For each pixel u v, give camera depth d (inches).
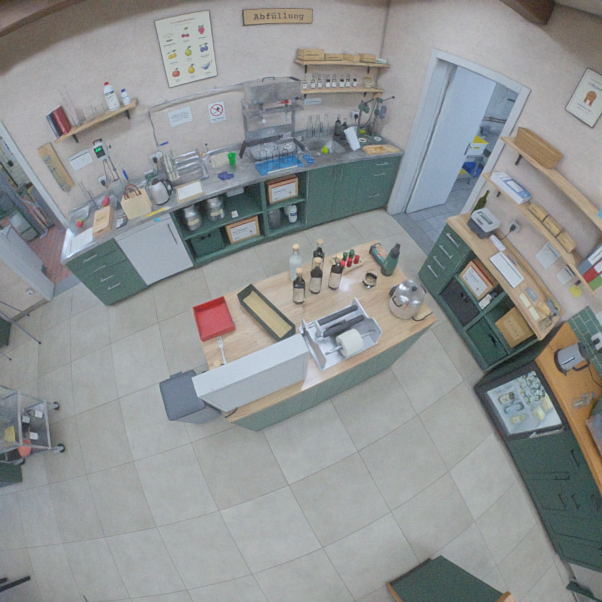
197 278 103.44
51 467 59.90
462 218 75.12
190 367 85.03
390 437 74.85
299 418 78.08
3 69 25.41
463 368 86.03
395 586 45.82
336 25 59.97
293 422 77.40
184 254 94.89
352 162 92.25
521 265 66.39
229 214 95.52
